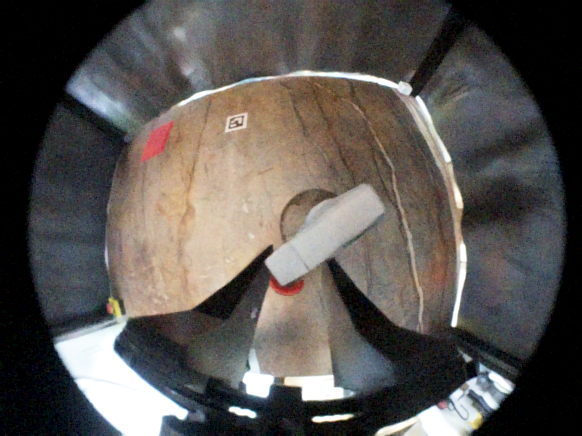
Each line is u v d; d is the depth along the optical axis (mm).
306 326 286
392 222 302
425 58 166
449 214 296
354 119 332
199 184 329
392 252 295
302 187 317
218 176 328
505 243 127
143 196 338
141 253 319
